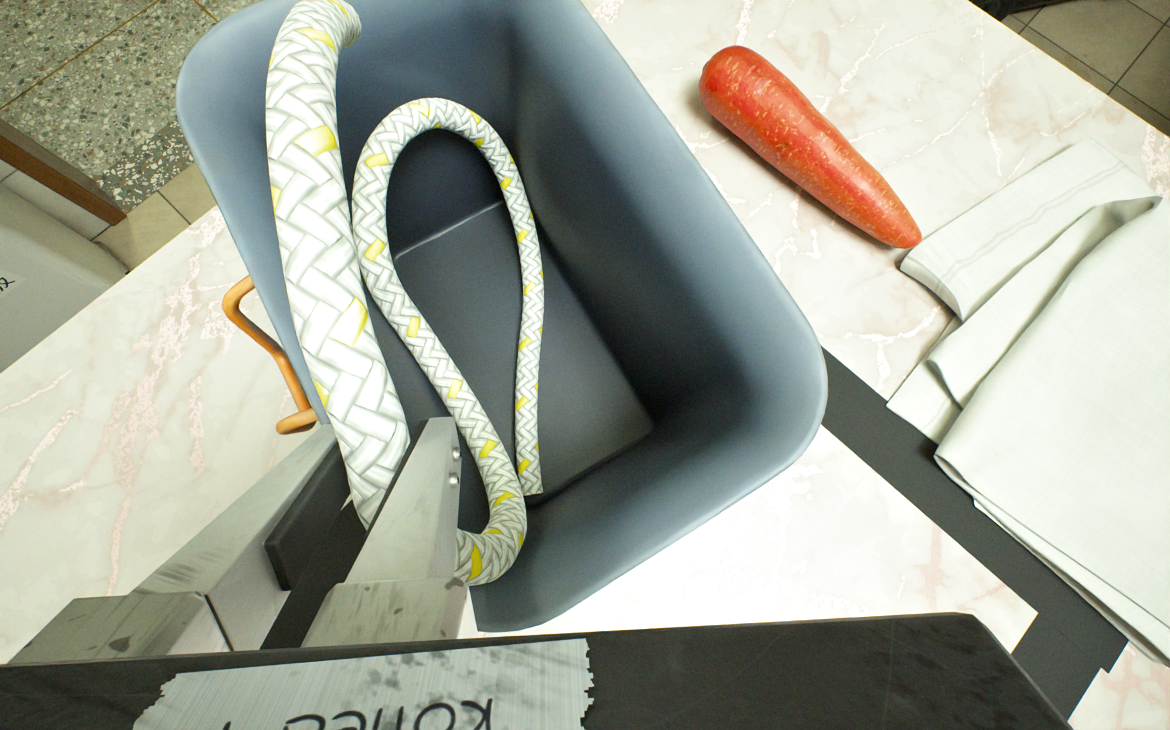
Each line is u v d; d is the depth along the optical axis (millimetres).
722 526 272
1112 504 263
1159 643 250
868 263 309
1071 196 317
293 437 278
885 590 266
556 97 194
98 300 294
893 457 282
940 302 304
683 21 349
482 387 282
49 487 270
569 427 279
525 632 258
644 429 279
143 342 289
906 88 340
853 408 288
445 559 74
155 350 288
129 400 281
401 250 299
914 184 323
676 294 182
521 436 265
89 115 1189
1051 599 266
